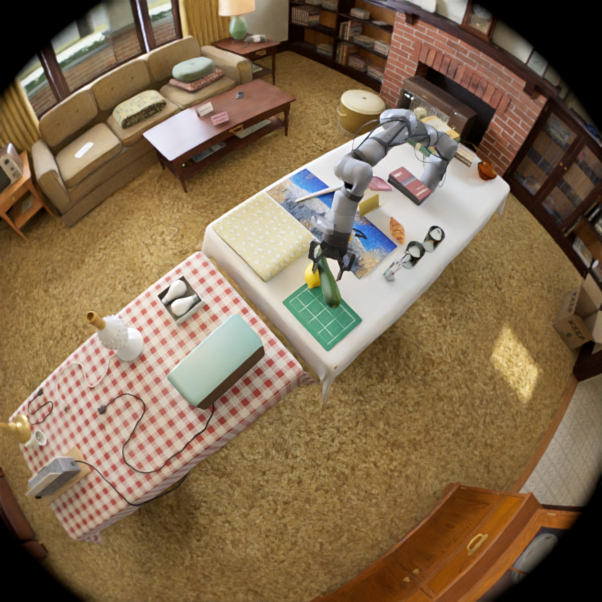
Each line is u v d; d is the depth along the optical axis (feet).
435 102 6.894
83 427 3.273
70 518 2.771
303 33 10.342
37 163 5.736
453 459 5.388
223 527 4.940
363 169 2.547
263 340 3.747
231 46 7.755
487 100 6.169
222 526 4.946
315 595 4.364
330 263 4.121
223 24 7.719
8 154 4.864
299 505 5.131
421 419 5.726
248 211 4.267
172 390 3.509
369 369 6.114
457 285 6.796
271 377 3.594
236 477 5.309
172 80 7.217
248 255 4.020
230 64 7.163
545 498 4.772
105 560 4.346
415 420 5.740
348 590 3.971
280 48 10.557
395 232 4.213
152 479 3.110
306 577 4.551
